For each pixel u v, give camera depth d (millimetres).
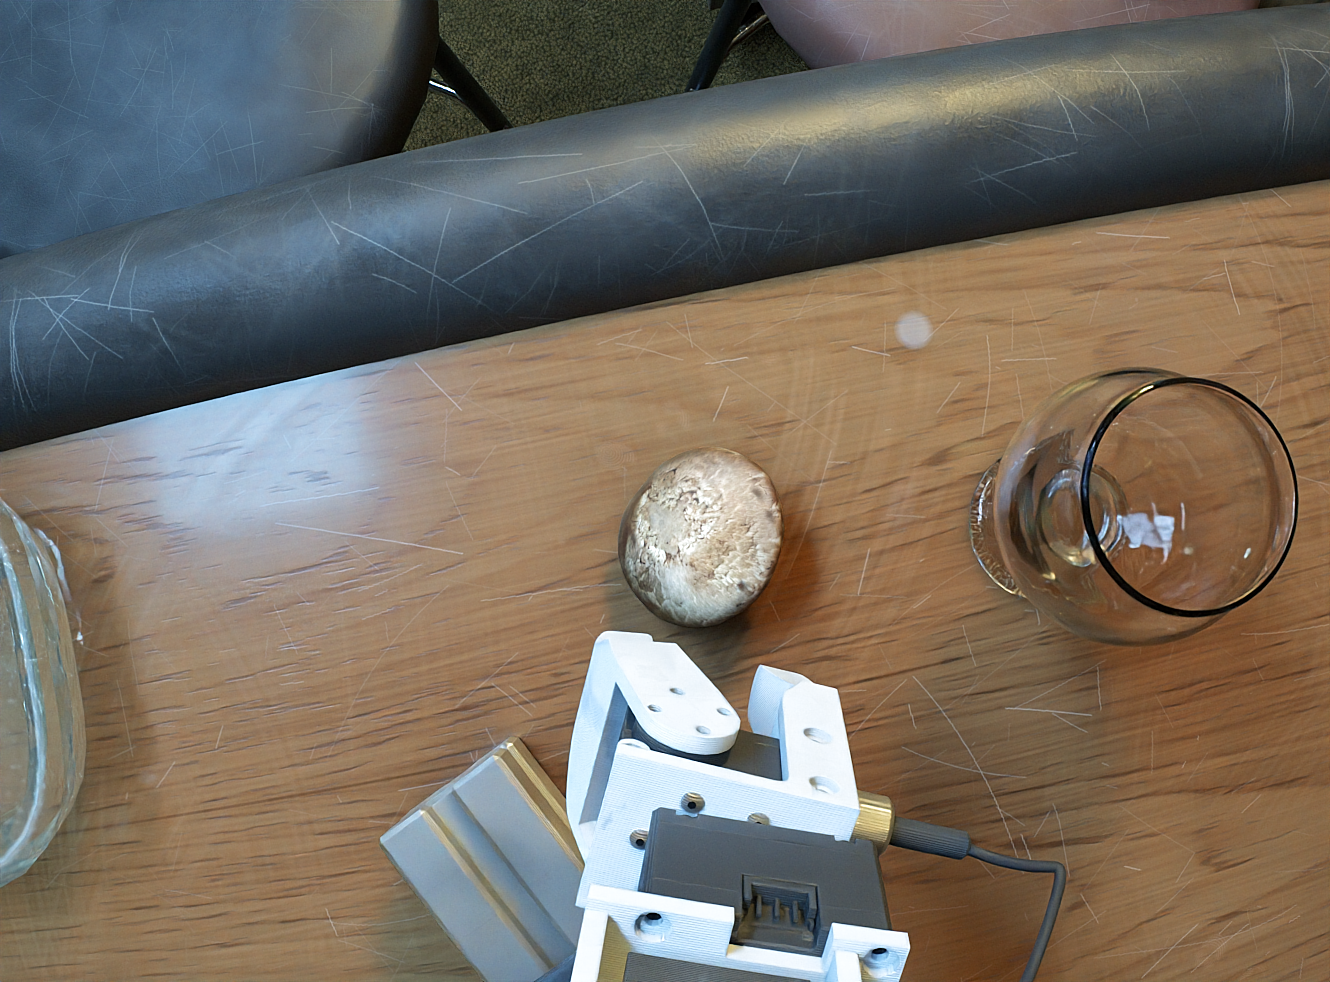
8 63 603
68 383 314
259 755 319
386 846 277
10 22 606
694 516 291
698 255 319
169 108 599
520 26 1383
